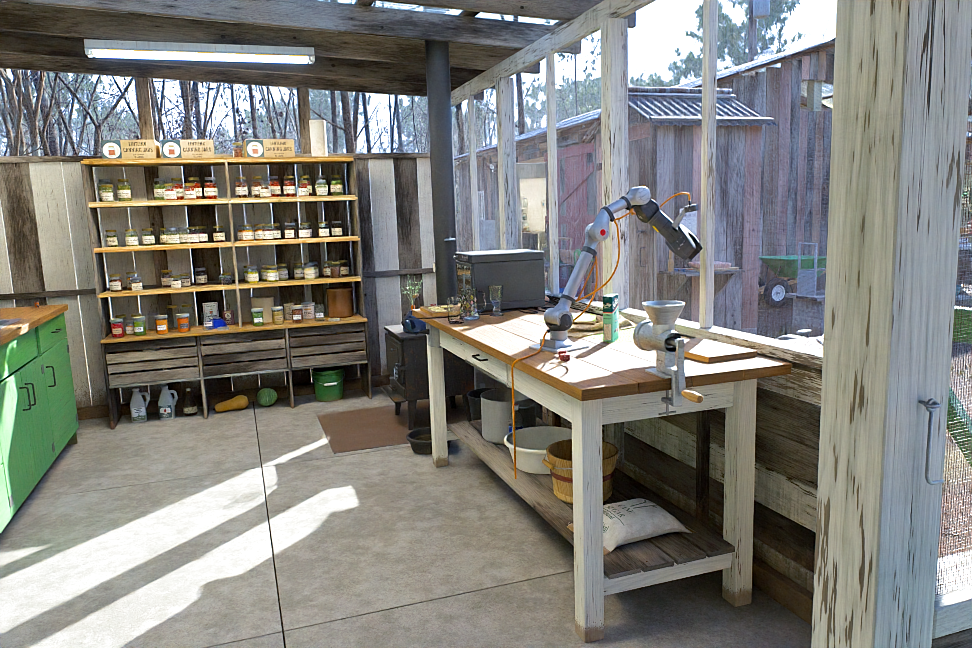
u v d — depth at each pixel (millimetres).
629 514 2539
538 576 2736
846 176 777
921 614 816
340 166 5595
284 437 4616
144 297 5276
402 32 3914
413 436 4334
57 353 4276
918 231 735
